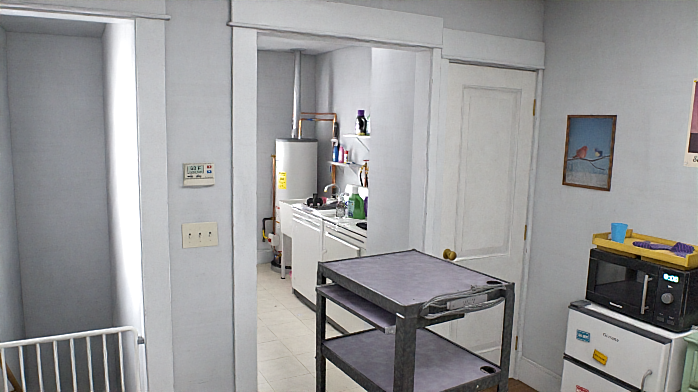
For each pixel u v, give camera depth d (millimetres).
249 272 2490
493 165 3149
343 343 2430
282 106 6078
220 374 2515
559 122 3116
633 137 2695
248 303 2509
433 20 2770
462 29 2901
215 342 2481
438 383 2065
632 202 2718
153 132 2199
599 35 2840
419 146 2951
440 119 2888
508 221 3284
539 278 3311
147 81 2160
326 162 6050
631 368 2174
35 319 5161
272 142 6082
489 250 3239
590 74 2907
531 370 3376
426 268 2335
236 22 2281
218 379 2513
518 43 3072
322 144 6124
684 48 2432
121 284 3880
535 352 3363
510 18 3054
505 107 3131
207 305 2438
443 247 3051
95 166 5235
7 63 4751
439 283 2116
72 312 5318
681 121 2466
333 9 2496
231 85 2348
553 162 3171
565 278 3129
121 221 3536
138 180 2219
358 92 5300
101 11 2026
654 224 2614
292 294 5136
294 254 4937
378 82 3387
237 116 2359
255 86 2378
